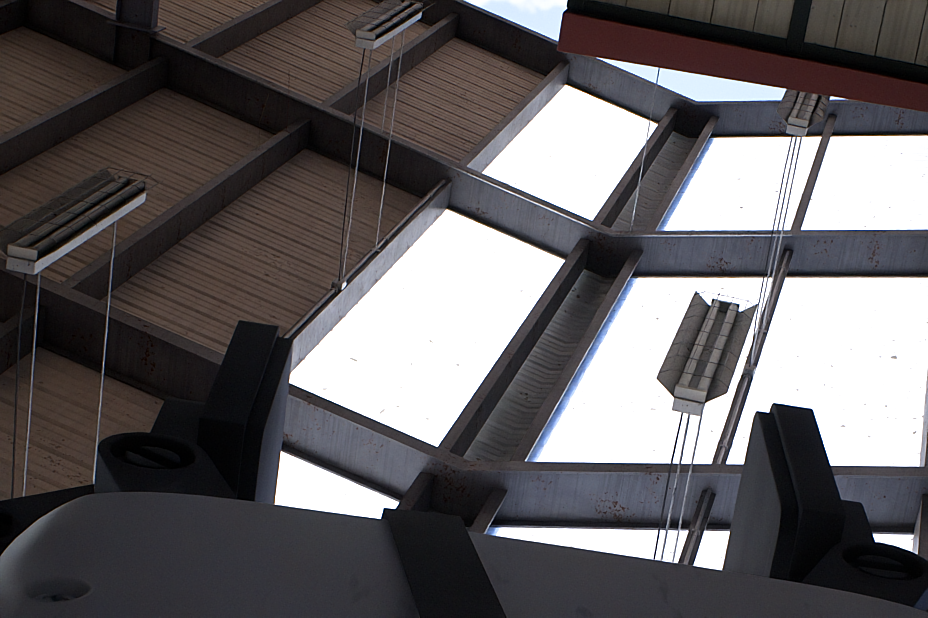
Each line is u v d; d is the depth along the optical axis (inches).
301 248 589.24
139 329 472.26
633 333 608.77
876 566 10.30
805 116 518.12
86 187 372.02
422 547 8.60
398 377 538.38
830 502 10.54
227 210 593.29
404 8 561.48
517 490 474.72
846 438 521.00
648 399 555.47
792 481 10.81
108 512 8.66
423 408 527.40
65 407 457.46
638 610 8.40
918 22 275.00
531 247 663.31
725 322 356.71
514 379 565.43
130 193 374.61
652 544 465.48
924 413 530.24
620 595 8.53
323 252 593.19
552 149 765.08
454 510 478.65
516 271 639.89
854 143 829.06
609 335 608.73
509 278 632.31
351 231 615.47
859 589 9.92
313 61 748.07
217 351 510.68
